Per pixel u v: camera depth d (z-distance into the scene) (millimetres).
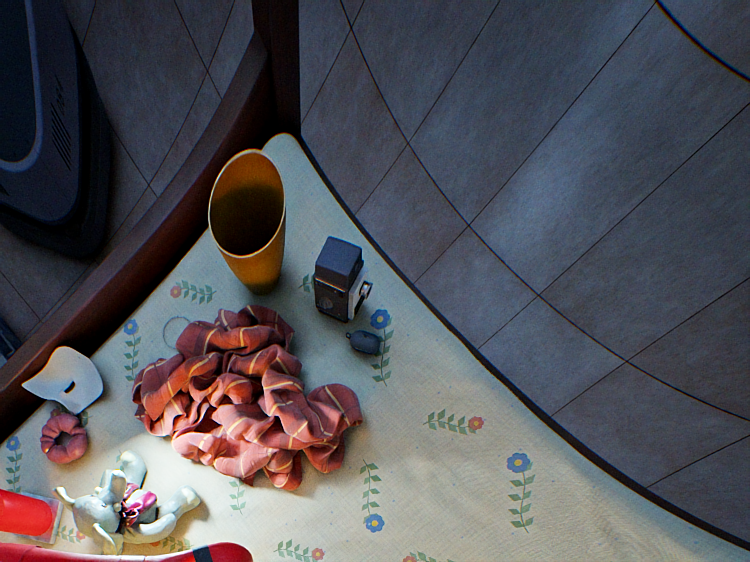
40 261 1698
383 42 1473
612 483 841
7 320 1721
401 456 905
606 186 1338
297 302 956
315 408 872
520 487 861
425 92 1442
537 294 1346
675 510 887
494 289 1368
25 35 1392
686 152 1317
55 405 1073
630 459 1278
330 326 938
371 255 937
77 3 1662
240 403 903
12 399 1072
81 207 1541
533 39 1397
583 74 1370
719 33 1330
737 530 1240
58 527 1056
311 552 929
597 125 1354
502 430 871
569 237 1343
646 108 1339
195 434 917
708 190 1303
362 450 919
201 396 890
